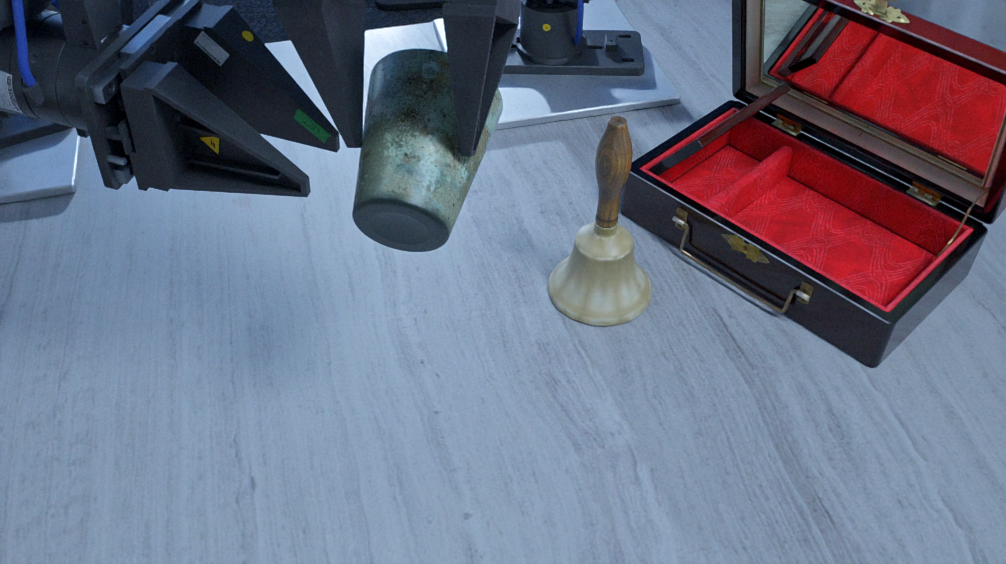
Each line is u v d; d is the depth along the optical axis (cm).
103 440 65.4
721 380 69.0
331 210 82.9
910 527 60.2
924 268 75.6
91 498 62.0
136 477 63.2
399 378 69.3
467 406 67.4
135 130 49.5
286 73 53.9
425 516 61.0
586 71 96.0
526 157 88.2
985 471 63.2
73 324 73.3
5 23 49.7
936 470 63.3
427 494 62.2
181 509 61.5
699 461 64.0
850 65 74.9
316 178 86.2
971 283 76.0
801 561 58.6
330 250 79.2
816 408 67.1
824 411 66.9
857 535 59.8
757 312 73.9
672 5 108.8
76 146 88.2
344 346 71.6
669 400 67.7
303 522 60.8
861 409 67.0
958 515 60.8
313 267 77.8
